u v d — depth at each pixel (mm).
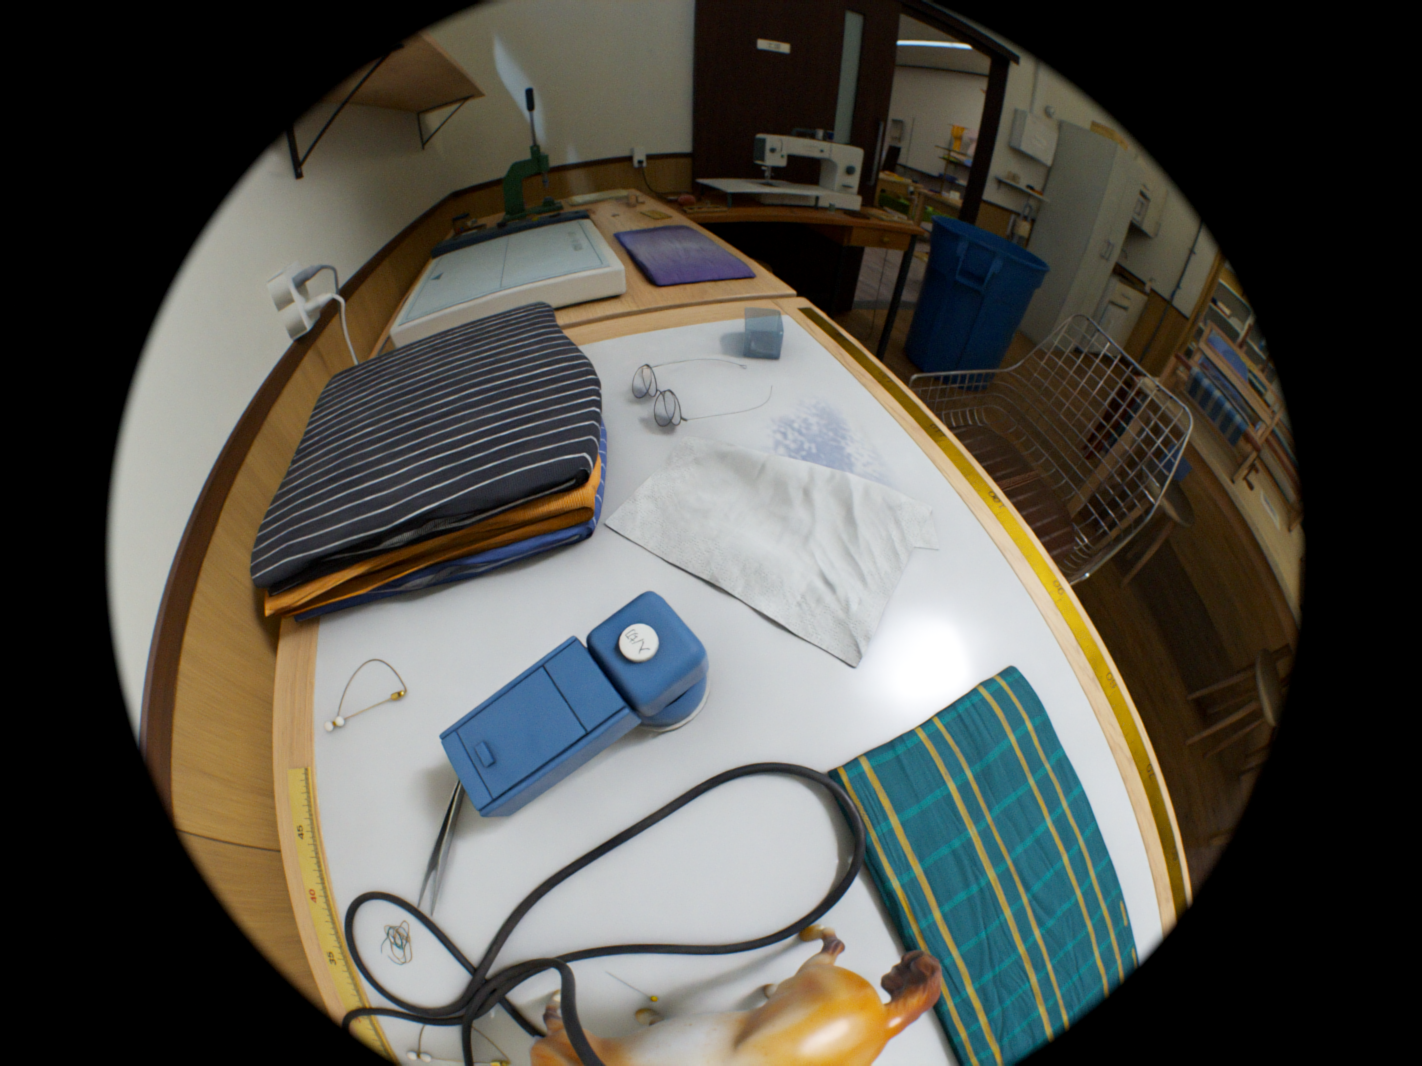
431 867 181
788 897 189
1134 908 133
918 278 2873
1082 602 1190
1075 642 273
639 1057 72
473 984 134
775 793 225
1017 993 119
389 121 460
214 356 188
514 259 571
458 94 573
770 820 215
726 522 328
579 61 833
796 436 391
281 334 300
